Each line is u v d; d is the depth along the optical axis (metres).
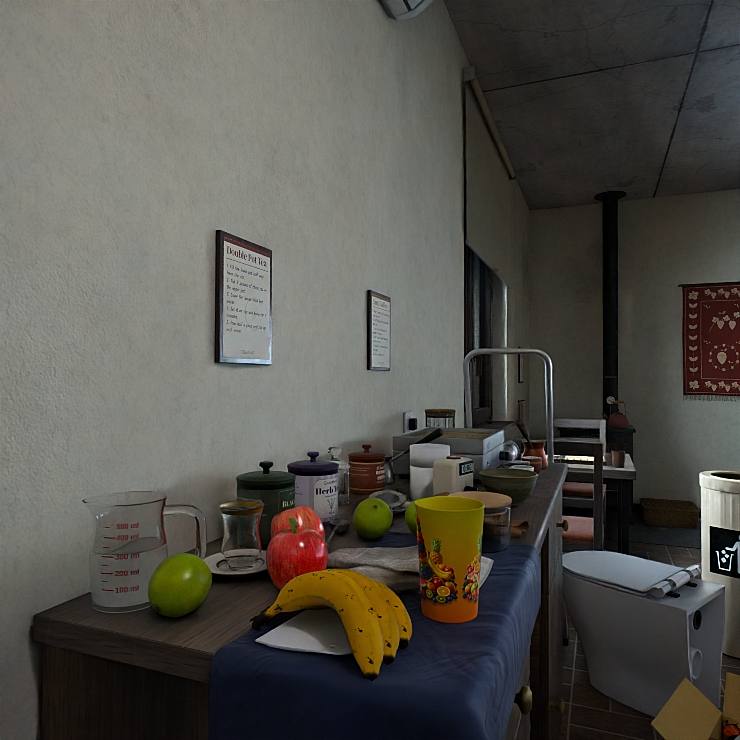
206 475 0.968
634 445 5.108
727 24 2.609
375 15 1.705
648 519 4.633
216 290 0.987
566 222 5.349
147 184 0.842
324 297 1.385
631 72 3.018
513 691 0.634
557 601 1.647
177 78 0.903
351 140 1.538
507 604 0.684
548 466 1.806
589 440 4.027
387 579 0.722
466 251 3.447
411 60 2.032
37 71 0.677
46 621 0.649
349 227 1.525
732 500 2.426
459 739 0.460
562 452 2.572
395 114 1.871
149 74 0.846
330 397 1.415
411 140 2.031
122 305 0.798
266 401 1.143
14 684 0.650
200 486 0.953
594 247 5.255
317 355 1.350
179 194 0.907
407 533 1.007
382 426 1.755
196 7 0.946
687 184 4.733
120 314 0.794
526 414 5.234
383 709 0.490
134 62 0.819
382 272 1.757
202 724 0.581
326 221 1.396
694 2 2.459
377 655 0.513
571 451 2.559
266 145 1.144
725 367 4.836
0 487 0.635
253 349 1.080
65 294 0.713
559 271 5.366
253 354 1.080
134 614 0.658
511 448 1.840
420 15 2.136
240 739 0.540
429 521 0.638
